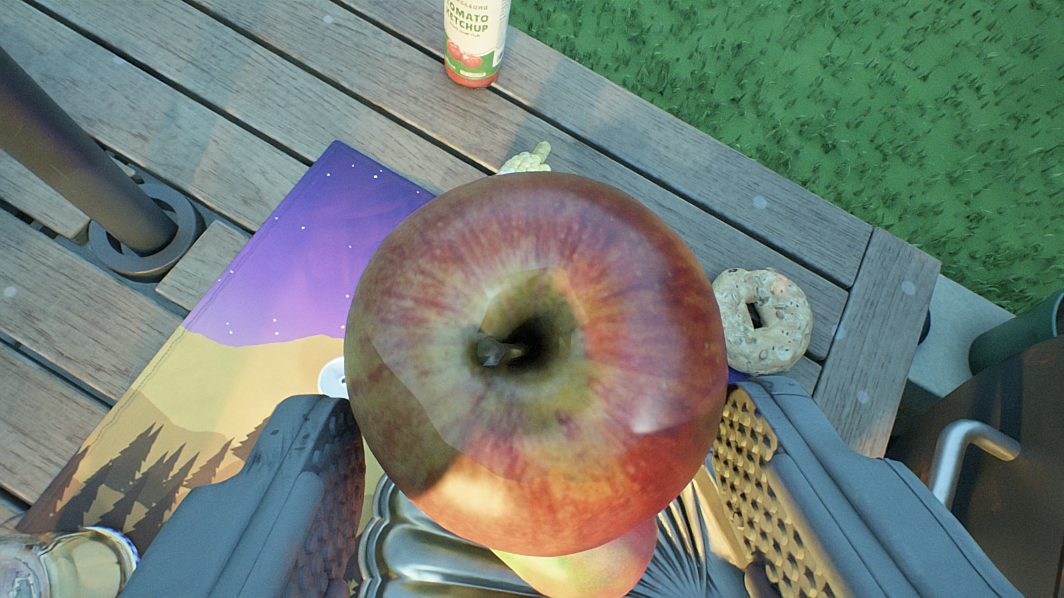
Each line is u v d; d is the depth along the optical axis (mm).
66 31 475
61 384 390
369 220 456
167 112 464
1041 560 369
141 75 471
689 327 80
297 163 465
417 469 79
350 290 436
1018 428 437
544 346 86
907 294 502
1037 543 377
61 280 411
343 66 500
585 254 80
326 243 446
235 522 69
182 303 418
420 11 529
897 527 64
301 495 75
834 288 494
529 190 85
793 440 80
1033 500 396
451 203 86
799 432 81
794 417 84
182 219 436
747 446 92
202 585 61
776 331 447
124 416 388
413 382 77
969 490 448
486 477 76
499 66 498
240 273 429
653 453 77
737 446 96
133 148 450
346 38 509
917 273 510
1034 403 436
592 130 513
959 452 418
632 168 514
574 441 75
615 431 75
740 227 506
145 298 415
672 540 389
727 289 450
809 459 77
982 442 429
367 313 83
